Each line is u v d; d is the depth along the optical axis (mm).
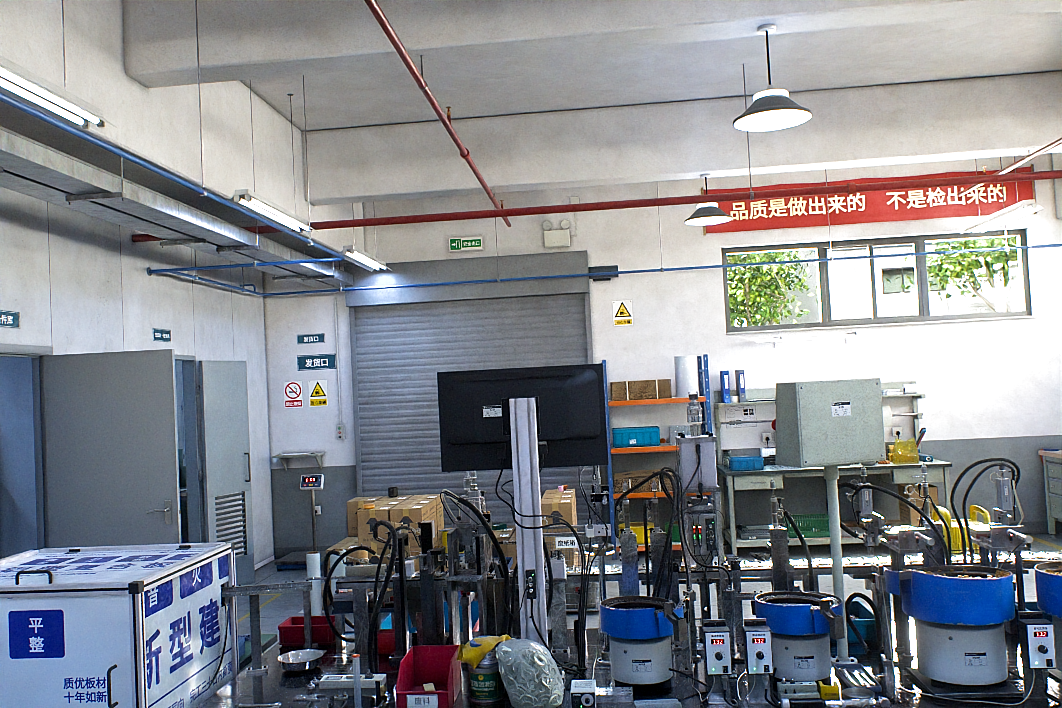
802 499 9173
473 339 9529
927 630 2578
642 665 2693
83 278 6400
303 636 3376
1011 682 2613
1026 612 2486
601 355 9420
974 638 2506
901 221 9168
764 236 9297
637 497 8734
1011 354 9021
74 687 2518
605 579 2999
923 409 9086
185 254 8000
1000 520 3001
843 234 9220
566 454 2943
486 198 9593
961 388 9057
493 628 3181
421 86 4783
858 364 9163
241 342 9130
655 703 2572
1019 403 8998
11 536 6293
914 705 2475
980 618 2479
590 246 9468
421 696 2604
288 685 2921
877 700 2472
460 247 9577
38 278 5888
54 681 2525
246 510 8413
